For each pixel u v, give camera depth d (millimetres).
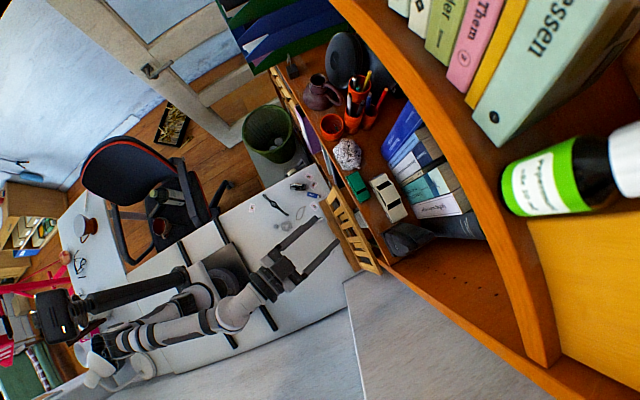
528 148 100
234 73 1090
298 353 707
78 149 1551
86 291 963
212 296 740
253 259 960
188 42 750
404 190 529
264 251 962
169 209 1220
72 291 1568
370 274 851
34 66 682
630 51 87
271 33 467
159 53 707
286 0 389
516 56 60
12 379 841
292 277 414
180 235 1202
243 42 449
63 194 1755
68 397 569
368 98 429
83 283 968
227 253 938
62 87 979
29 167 1190
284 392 498
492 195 98
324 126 560
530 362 102
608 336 52
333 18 498
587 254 62
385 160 552
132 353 329
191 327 338
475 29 70
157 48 680
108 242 986
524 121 76
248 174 1749
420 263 435
